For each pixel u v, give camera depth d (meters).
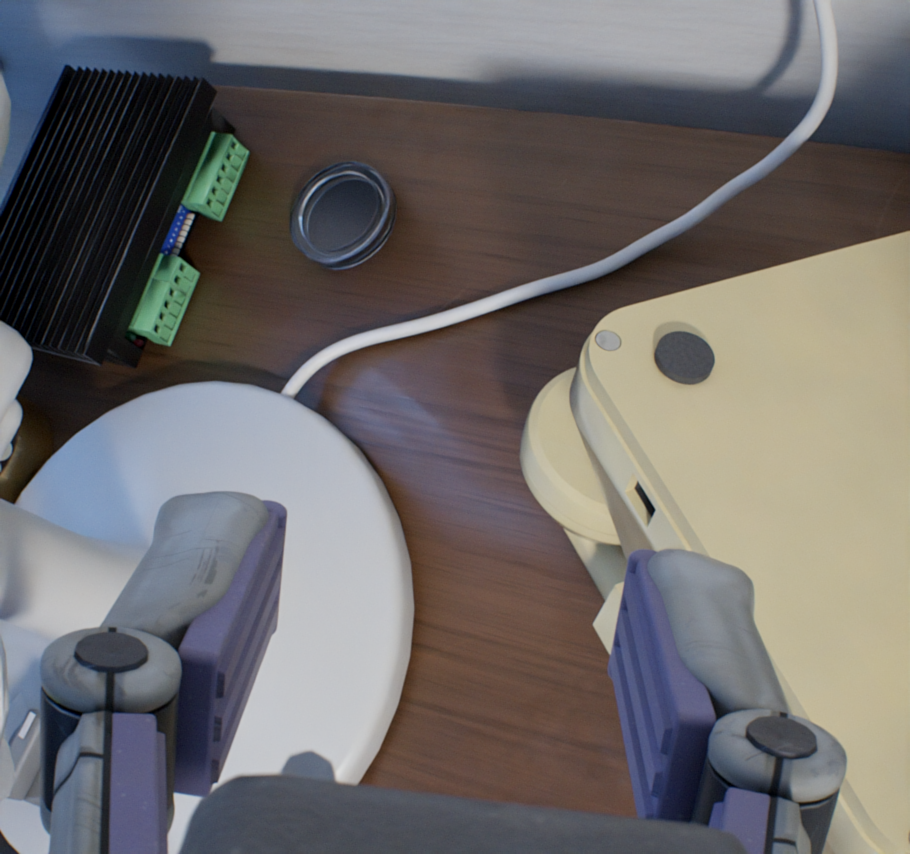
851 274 0.367
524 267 0.512
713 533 0.313
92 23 0.641
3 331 0.379
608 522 0.416
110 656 0.120
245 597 0.138
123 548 0.471
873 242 0.376
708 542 0.312
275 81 0.643
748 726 0.122
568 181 0.517
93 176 0.570
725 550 0.311
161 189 0.554
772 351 0.347
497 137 0.535
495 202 0.526
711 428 0.330
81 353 0.541
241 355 0.549
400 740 0.472
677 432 0.328
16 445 0.551
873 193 0.469
